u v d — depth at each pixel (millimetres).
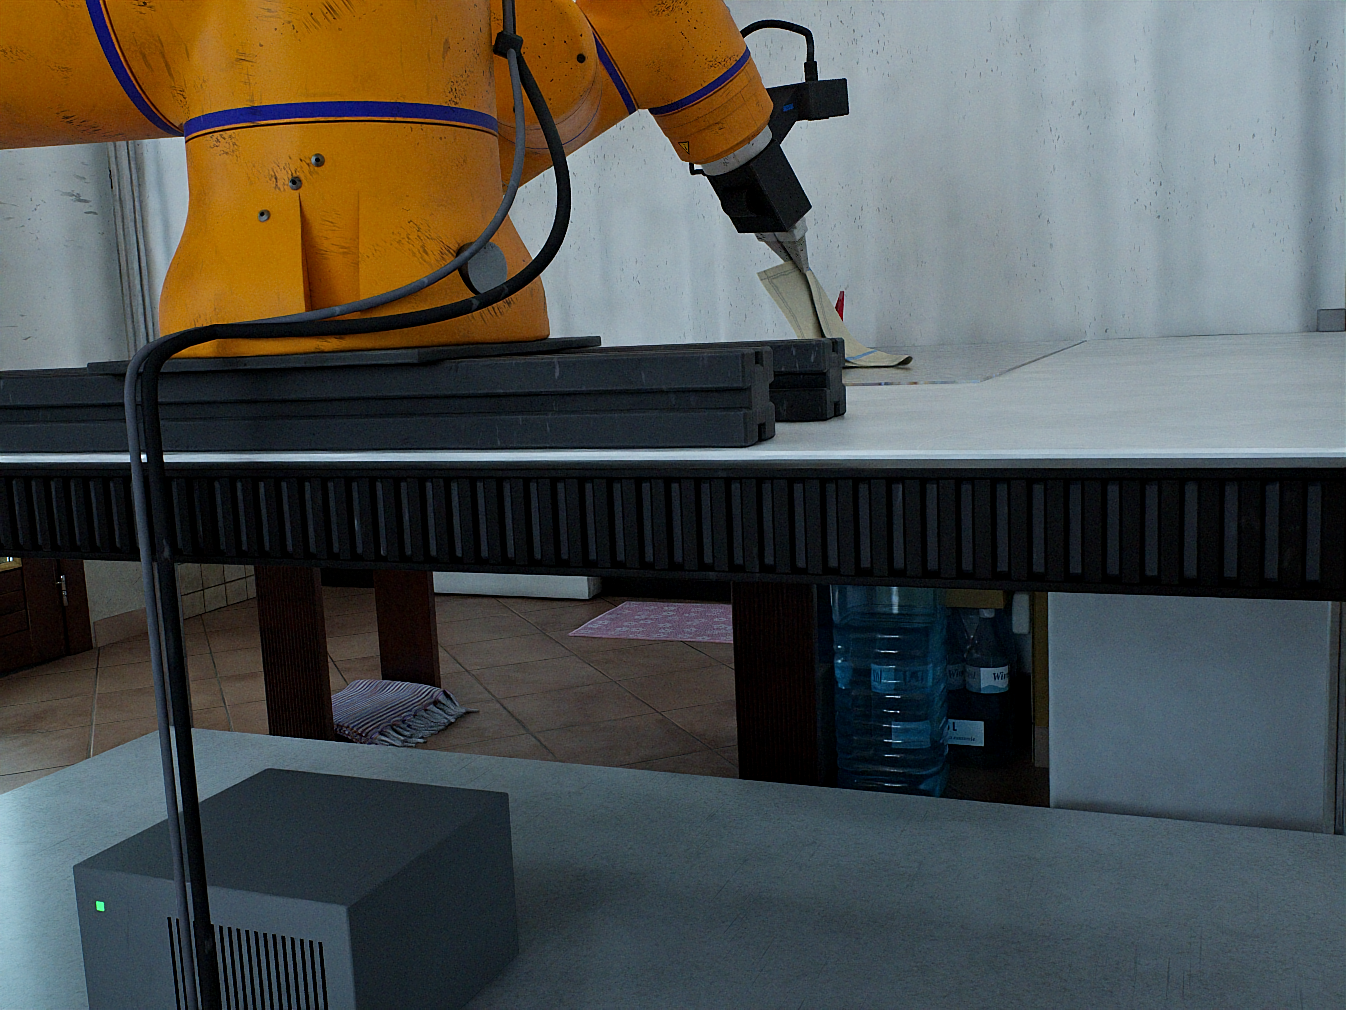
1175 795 1853
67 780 2087
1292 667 1776
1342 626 1620
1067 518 463
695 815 1815
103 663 3799
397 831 1319
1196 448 472
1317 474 429
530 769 2035
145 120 677
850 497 490
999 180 1748
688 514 516
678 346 683
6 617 3703
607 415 569
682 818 1807
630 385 563
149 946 1248
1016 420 615
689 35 1079
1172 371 940
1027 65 1706
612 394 574
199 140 639
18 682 3629
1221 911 1461
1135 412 627
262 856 1272
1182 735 1837
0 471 649
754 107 1127
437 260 625
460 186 649
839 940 1436
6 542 656
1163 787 1857
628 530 526
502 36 679
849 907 1514
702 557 518
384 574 3244
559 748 2846
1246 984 1305
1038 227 1732
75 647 3924
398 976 1225
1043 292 1743
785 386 670
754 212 1180
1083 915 1467
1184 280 1684
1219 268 1673
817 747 2413
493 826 1384
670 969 1390
